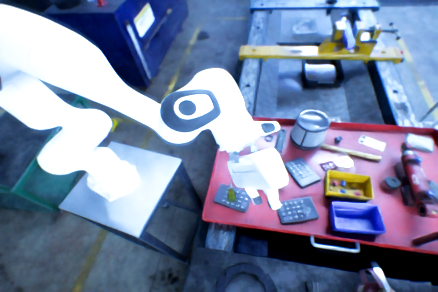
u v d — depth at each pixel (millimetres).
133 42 2419
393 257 863
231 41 3439
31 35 367
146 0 2579
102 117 753
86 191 1001
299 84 1527
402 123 1082
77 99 1979
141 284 1632
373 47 1326
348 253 911
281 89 1513
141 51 2589
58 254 1806
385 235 800
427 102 2404
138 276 1665
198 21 3905
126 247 1793
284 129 1087
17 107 555
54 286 1673
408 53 2911
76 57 389
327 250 924
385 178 890
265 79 1500
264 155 398
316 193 912
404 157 897
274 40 1809
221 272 769
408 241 783
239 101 462
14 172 1553
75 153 685
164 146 2358
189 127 422
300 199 887
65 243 1853
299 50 1462
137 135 2480
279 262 772
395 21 3379
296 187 935
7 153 1662
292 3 1856
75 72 396
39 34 371
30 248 1853
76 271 1721
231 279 754
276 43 1802
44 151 659
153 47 2847
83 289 1645
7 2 2251
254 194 524
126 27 2276
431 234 701
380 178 927
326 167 969
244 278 753
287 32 1924
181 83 2946
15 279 1724
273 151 405
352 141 1044
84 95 446
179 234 1817
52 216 2002
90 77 418
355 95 1382
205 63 3162
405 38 3108
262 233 967
